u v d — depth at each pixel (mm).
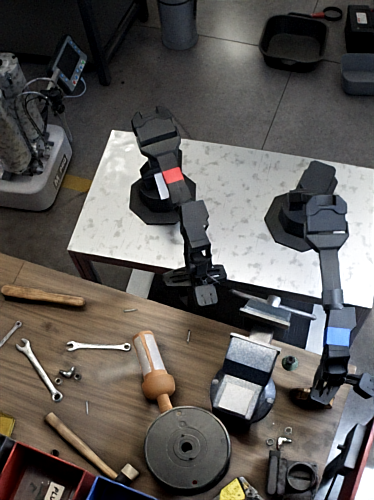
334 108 2915
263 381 1388
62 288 1731
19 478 1123
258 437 1473
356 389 1279
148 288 2522
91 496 1019
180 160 1857
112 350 1630
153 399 1515
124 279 2727
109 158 1918
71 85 2833
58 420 1557
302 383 1506
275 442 1460
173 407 1540
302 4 3257
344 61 2940
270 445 1454
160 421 1422
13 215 2975
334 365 1272
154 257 1747
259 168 1808
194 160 1859
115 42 3151
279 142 2884
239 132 2946
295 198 1555
